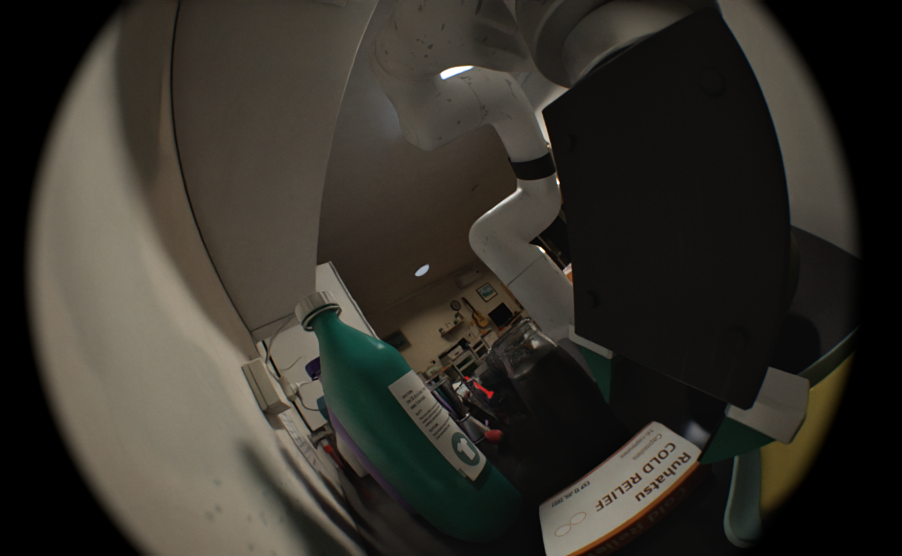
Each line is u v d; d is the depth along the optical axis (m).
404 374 0.168
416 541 0.141
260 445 0.144
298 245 0.448
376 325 4.456
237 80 0.149
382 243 2.687
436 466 0.130
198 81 0.113
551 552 0.061
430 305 5.326
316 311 0.198
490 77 0.229
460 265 5.985
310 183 0.353
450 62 0.136
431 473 0.127
